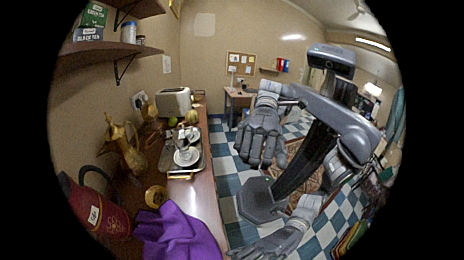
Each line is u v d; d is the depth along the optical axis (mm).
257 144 156
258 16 1426
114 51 146
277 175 1176
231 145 1683
